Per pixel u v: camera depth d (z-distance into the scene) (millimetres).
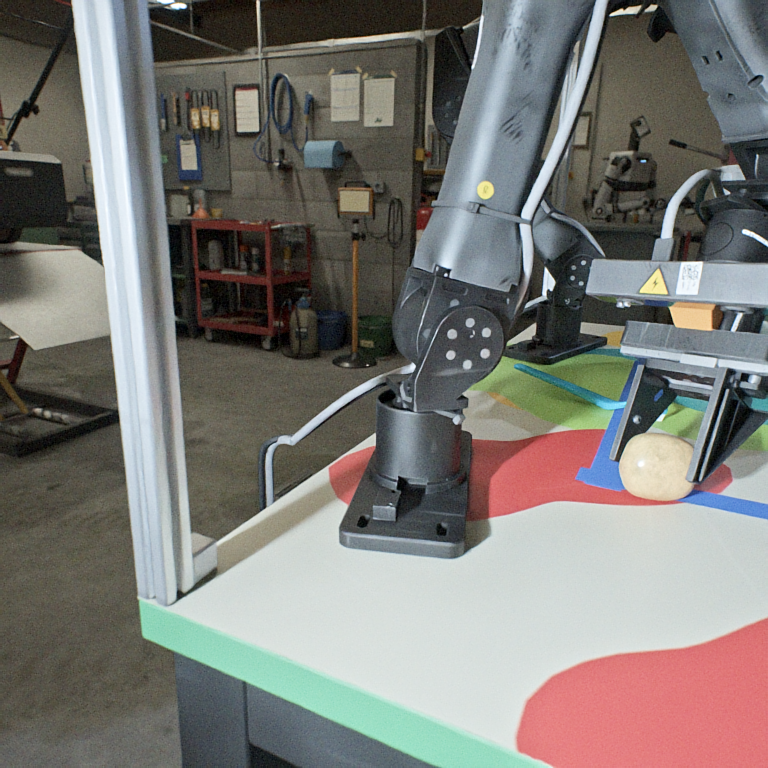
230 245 4655
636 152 4364
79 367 3700
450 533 361
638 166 4411
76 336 2236
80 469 2331
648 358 450
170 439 294
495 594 323
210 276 4219
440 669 271
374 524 369
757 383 430
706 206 462
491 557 357
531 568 347
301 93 4156
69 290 2479
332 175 4198
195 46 7238
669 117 5300
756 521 407
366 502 396
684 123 5262
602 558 359
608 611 313
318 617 302
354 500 398
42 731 1203
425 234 410
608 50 5382
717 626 304
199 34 7175
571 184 5770
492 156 367
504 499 427
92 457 2439
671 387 482
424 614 306
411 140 3892
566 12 354
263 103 4241
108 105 244
